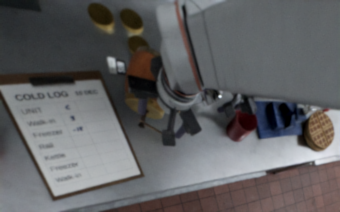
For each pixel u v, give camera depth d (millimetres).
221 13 127
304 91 112
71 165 465
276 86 126
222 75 164
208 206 1557
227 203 1633
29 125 432
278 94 129
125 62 523
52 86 451
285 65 112
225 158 654
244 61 135
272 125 711
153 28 556
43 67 448
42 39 447
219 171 644
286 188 1927
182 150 589
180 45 193
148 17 550
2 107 417
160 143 561
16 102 423
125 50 523
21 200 429
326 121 832
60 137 456
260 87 138
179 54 197
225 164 654
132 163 524
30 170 436
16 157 426
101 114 493
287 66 112
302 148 816
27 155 434
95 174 486
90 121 483
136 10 536
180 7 188
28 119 432
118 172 509
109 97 502
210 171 629
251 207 1740
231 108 403
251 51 125
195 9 184
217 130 642
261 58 122
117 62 513
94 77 488
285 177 1923
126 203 1118
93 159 485
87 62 485
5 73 419
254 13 109
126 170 517
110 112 502
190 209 1491
